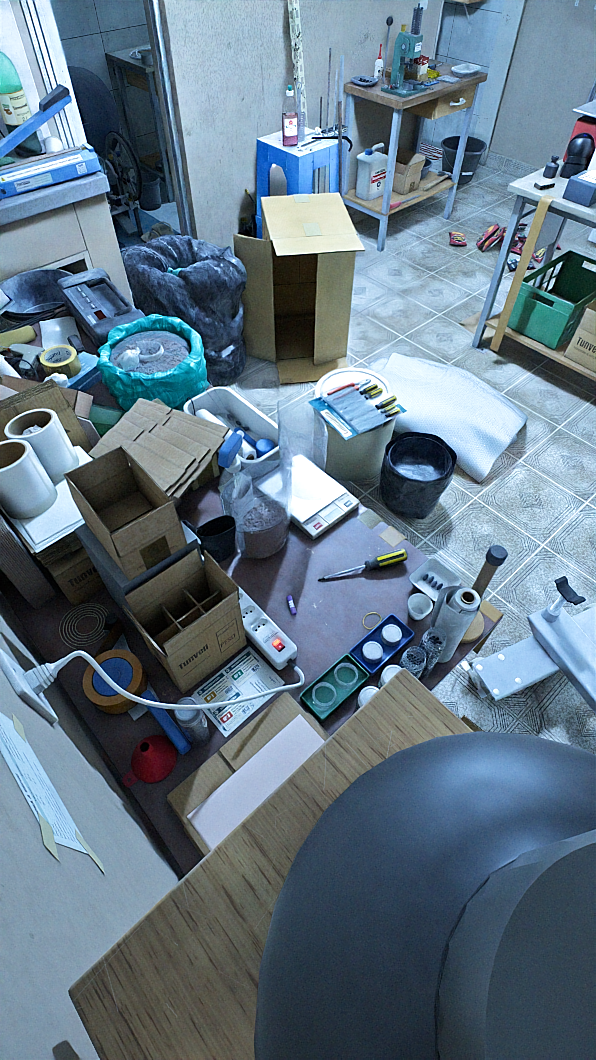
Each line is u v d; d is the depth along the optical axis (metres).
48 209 1.889
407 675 0.295
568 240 3.661
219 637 0.972
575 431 2.531
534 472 2.375
